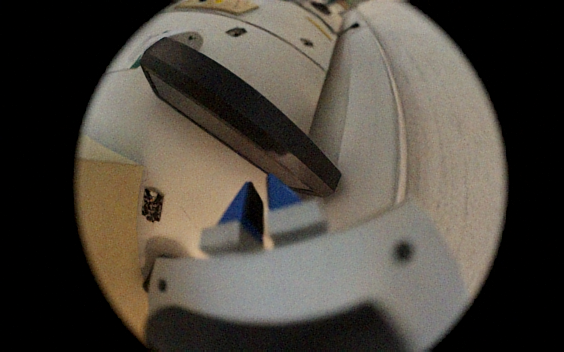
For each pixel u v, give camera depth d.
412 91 0.120
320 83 0.263
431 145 0.098
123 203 0.061
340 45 0.374
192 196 0.149
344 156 0.179
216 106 0.080
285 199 0.057
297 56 0.219
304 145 0.122
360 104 0.174
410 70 0.114
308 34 0.230
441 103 0.075
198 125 0.132
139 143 0.092
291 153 0.115
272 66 0.191
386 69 0.129
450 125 0.068
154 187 0.114
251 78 0.174
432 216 0.085
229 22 0.109
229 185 0.178
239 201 0.065
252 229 0.062
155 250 0.110
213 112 0.083
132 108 0.068
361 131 0.163
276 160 0.121
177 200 0.136
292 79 0.219
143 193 0.103
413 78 0.112
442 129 0.081
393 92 0.121
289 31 0.195
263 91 0.190
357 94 0.184
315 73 0.252
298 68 0.224
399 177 0.106
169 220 0.128
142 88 0.069
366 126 0.157
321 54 0.262
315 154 0.131
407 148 0.130
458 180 0.061
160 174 0.119
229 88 0.078
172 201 0.132
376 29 0.177
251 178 0.196
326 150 0.275
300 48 0.221
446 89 0.058
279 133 0.107
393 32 0.116
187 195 0.144
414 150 0.121
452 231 0.057
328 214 0.173
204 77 0.065
